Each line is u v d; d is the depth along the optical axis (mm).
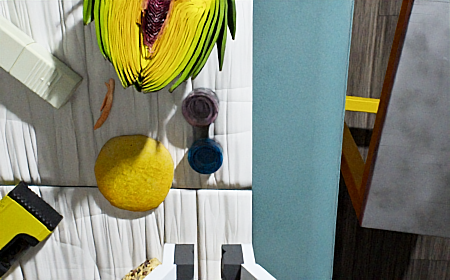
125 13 293
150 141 373
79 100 373
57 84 350
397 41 539
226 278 213
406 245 1317
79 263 432
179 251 216
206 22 300
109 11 294
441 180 570
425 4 499
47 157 394
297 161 380
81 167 395
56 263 434
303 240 407
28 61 346
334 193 404
